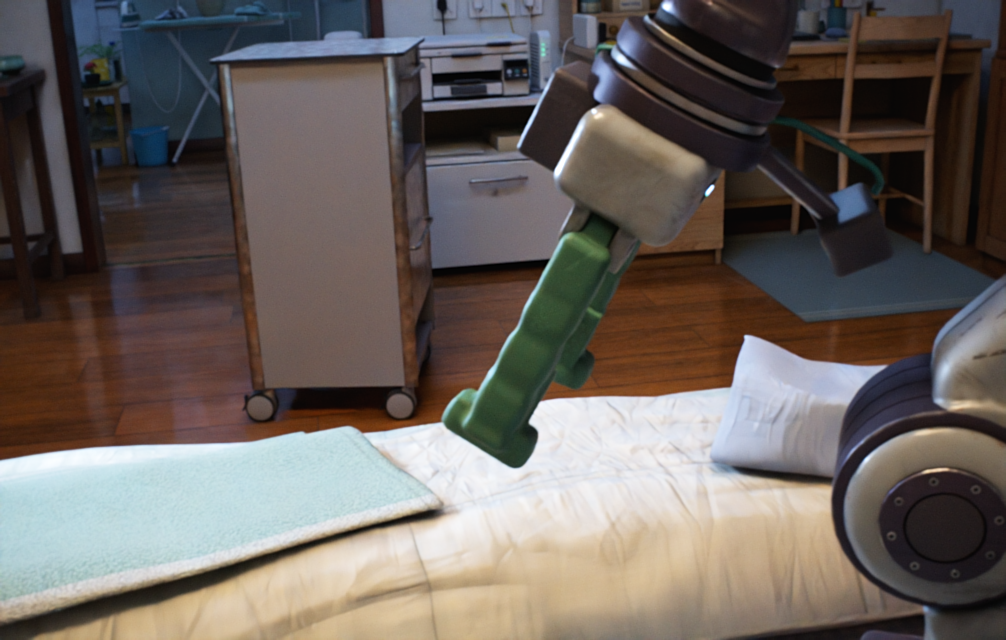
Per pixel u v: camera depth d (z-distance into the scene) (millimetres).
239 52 2588
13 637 727
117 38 8323
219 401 2846
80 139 3945
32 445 2617
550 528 827
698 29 367
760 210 4483
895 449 381
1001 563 378
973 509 373
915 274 3680
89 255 4060
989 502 370
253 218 2538
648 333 3226
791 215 4514
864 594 840
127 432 2675
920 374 413
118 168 6189
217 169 6014
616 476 895
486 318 3409
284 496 881
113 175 5987
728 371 2920
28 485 923
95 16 8243
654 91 374
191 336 3346
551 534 820
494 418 408
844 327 3216
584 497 860
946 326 411
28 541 810
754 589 827
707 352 3060
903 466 379
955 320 406
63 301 3749
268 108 2453
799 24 4007
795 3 379
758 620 826
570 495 863
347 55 2394
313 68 2421
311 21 6478
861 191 412
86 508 880
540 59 3796
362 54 2392
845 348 3051
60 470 1002
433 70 3666
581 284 384
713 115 373
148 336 3360
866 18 3580
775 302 3459
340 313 2607
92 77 6159
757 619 826
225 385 2951
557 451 966
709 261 3903
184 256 4259
